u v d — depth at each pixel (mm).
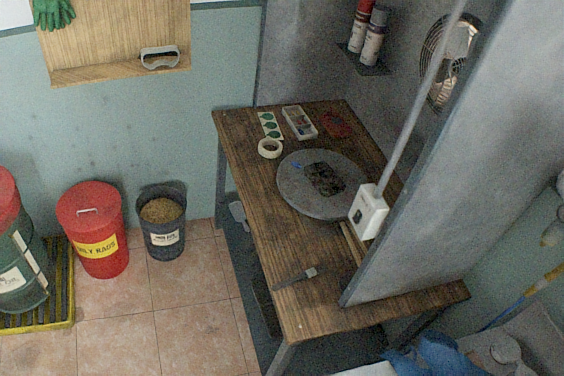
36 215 2128
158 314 1998
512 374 865
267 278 1204
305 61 1589
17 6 1272
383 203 816
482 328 1011
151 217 2037
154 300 2049
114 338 1922
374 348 1608
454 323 1217
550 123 629
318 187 1341
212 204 2292
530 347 887
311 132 1617
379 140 1546
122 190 2088
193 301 2038
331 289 1166
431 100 1179
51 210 2117
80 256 1987
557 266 754
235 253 1951
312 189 1356
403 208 767
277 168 1494
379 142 1549
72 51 1432
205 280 2113
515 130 630
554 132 652
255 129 1642
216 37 1500
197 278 2122
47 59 1438
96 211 1790
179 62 1468
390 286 1073
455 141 630
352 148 1557
